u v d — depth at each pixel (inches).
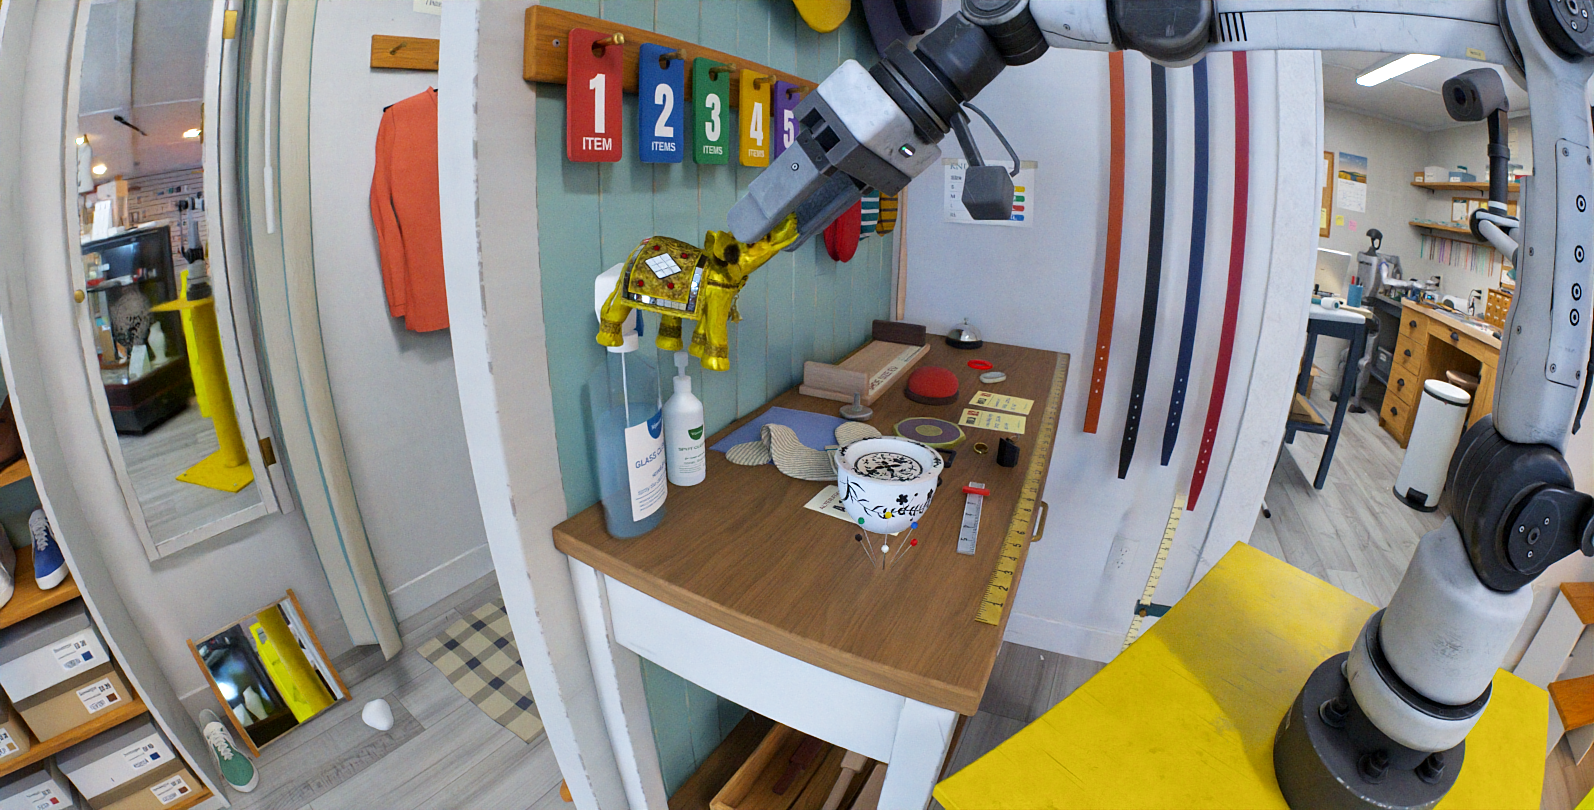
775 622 17.65
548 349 22.02
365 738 39.01
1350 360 71.97
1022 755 11.19
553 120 20.36
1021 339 51.19
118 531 27.85
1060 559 53.17
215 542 37.24
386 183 48.68
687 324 29.60
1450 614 5.18
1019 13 11.14
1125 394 47.07
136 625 27.95
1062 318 48.81
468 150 17.64
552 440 22.44
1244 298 39.68
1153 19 9.01
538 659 23.72
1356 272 118.03
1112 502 49.40
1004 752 11.38
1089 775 10.17
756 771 33.11
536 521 22.05
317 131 43.21
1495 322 60.75
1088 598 52.22
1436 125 86.12
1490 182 10.72
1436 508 60.75
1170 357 44.27
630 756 26.02
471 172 17.76
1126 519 48.90
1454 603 5.15
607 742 27.05
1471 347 60.32
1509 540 4.13
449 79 17.59
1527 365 4.35
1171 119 39.80
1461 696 4.32
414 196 51.75
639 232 25.57
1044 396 37.64
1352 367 71.88
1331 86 97.23
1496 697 5.43
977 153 12.27
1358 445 92.47
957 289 53.31
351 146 46.82
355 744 37.93
